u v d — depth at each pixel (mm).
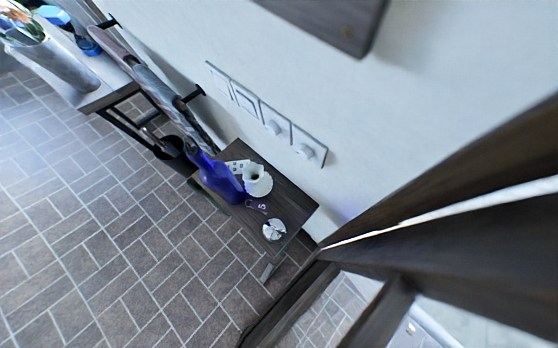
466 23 131
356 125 260
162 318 1306
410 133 212
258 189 619
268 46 270
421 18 142
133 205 1615
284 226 594
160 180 1701
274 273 1393
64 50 921
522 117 138
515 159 157
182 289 1366
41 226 1567
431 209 262
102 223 1562
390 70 179
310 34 189
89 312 1339
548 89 130
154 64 897
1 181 1719
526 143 146
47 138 1884
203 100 745
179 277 1396
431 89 168
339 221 639
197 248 1470
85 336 1293
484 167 175
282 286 1360
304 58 240
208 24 340
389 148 248
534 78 130
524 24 119
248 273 1396
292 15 189
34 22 866
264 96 381
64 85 1048
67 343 1287
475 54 137
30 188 1691
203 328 1278
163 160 1235
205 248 1469
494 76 139
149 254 1462
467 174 191
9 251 1506
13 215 1607
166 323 1295
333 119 284
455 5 129
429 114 183
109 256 1465
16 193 1676
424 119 190
